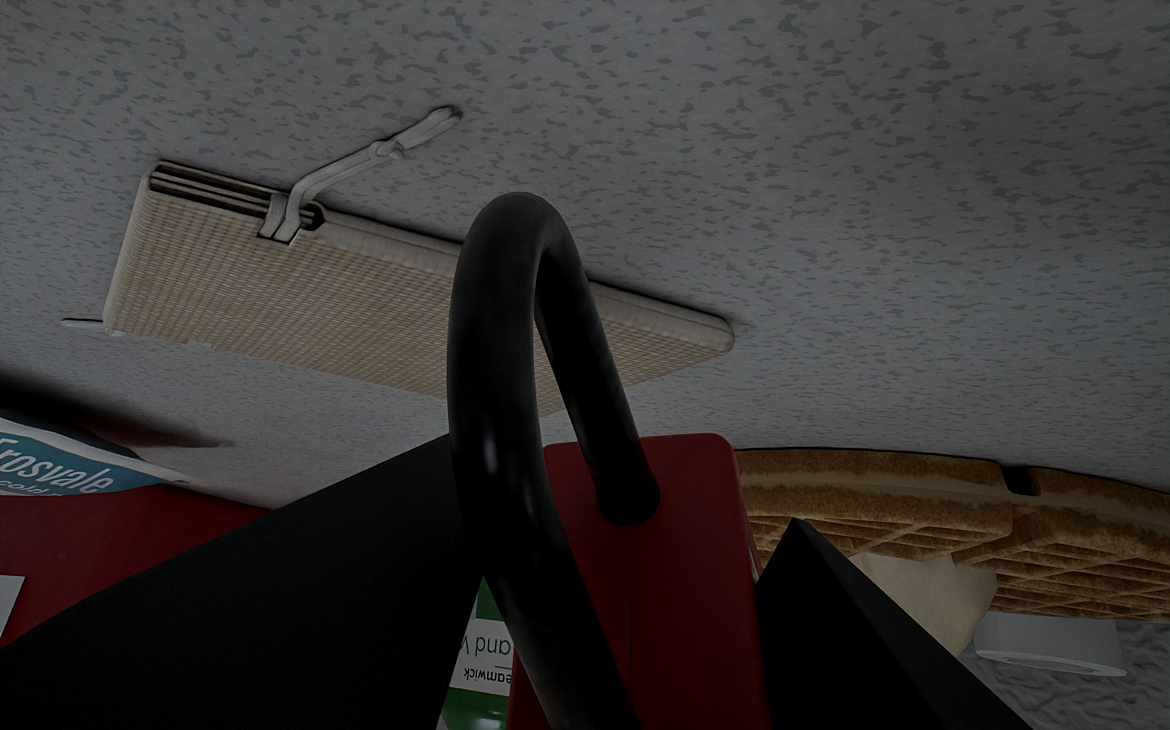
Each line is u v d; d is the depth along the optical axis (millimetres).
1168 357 171
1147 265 142
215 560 51
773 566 92
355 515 61
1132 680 442
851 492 251
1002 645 404
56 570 490
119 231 187
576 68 116
